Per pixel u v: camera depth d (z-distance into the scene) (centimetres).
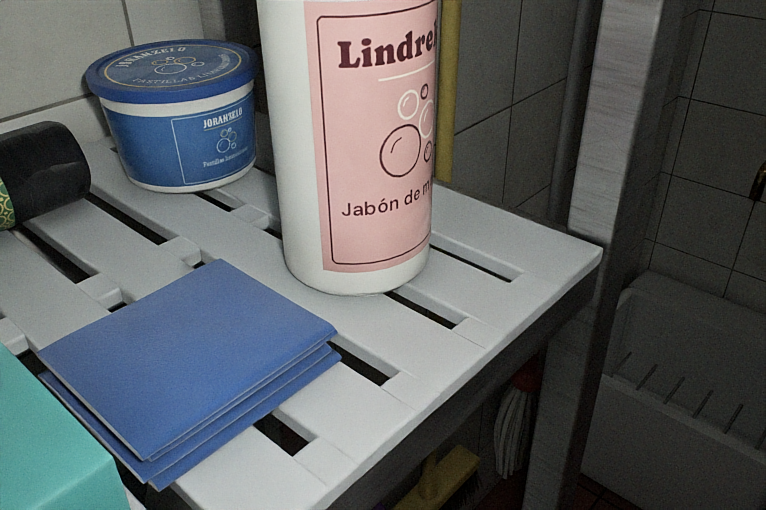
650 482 155.2
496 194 112.8
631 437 153.3
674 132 168.2
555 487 52.9
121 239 42.0
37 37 50.3
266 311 31.9
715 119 160.2
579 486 167.0
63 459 19.5
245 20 58.8
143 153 44.9
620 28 34.4
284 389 30.1
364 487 28.7
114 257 40.4
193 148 44.7
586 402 48.4
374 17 28.2
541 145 118.5
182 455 26.7
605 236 40.2
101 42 54.0
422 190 34.6
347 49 28.7
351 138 30.9
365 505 29.4
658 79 35.6
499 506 162.6
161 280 38.3
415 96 31.2
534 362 137.6
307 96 30.3
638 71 34.7
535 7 100.6
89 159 51.9
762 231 163.7
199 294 33.2
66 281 38.4
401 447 29.9
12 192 40.8
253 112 48.1
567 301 39.1
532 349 37.7
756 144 156.3
